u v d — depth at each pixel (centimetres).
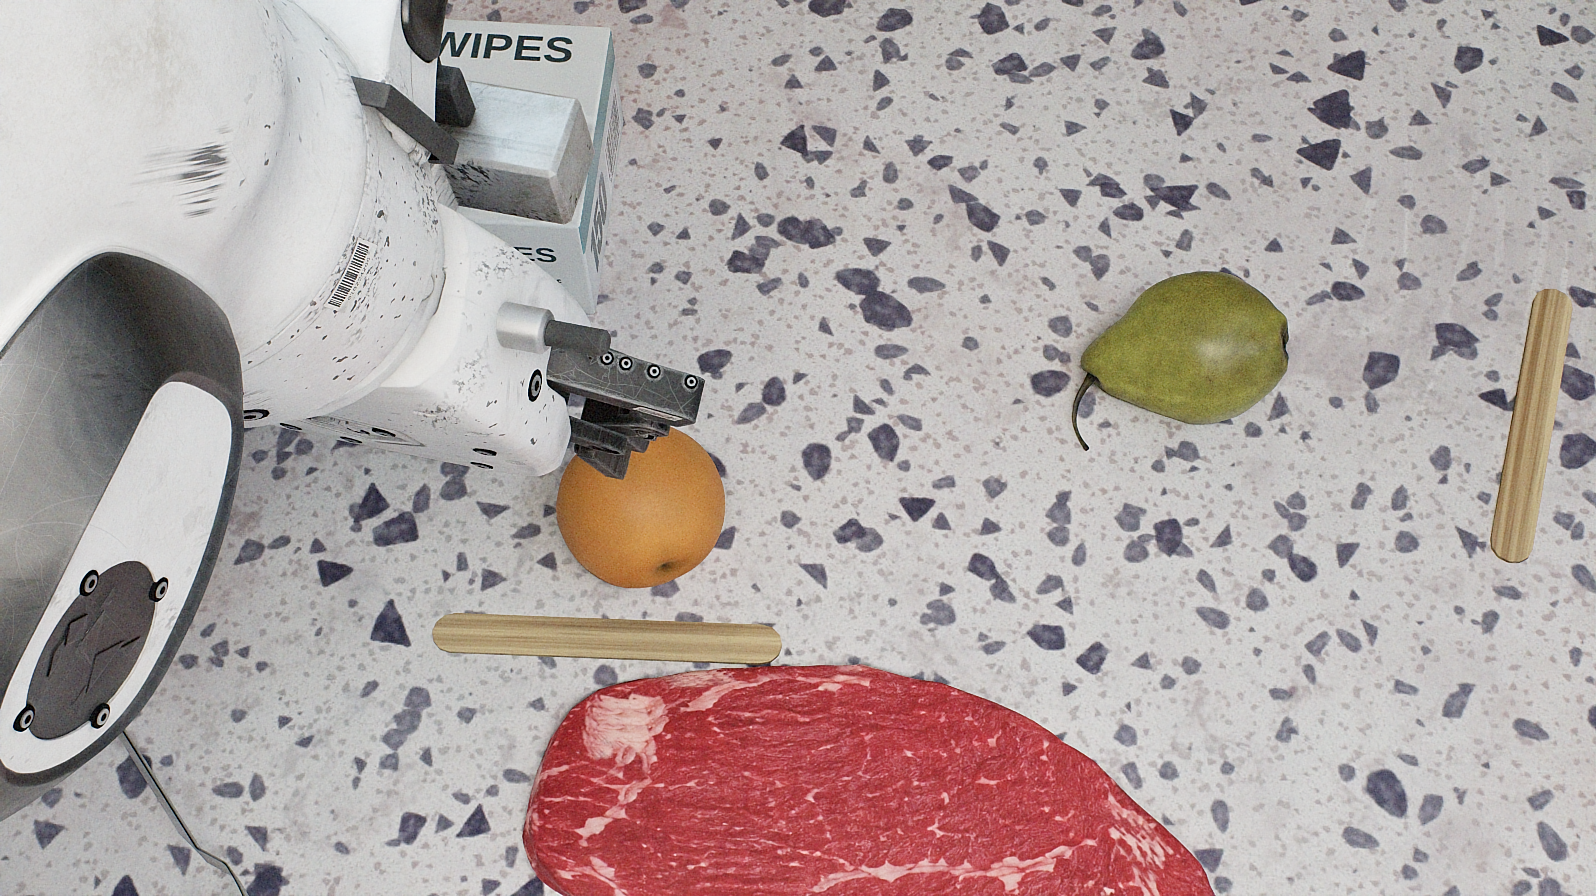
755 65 100.9
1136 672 84.2
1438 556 86.8
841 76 100.5
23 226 30.1
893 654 84.7
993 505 88.2
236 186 34.5
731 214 96.3
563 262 89.8
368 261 40.4
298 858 80.4
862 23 102.2
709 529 82.6
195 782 82.1
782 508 88.2
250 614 85.9
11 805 33.3
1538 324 92.5
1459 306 93.3
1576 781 81.6
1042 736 81.0
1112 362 88.3
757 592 86.2
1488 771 81.8
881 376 91.6
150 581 33.9
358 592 86.3
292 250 38.0
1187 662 84.4
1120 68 100.6
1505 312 93.1
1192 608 85.6
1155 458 89.3
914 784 79.9
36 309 30.7
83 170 30.7
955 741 80.9
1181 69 100.5
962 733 81.0
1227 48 101.2
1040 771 80.3
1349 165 97.4
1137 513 88.0
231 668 84.6
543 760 81.3
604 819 79.2
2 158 29.1
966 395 91.1
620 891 77.9
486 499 88.6
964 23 102.2
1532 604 85.6
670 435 82.9
